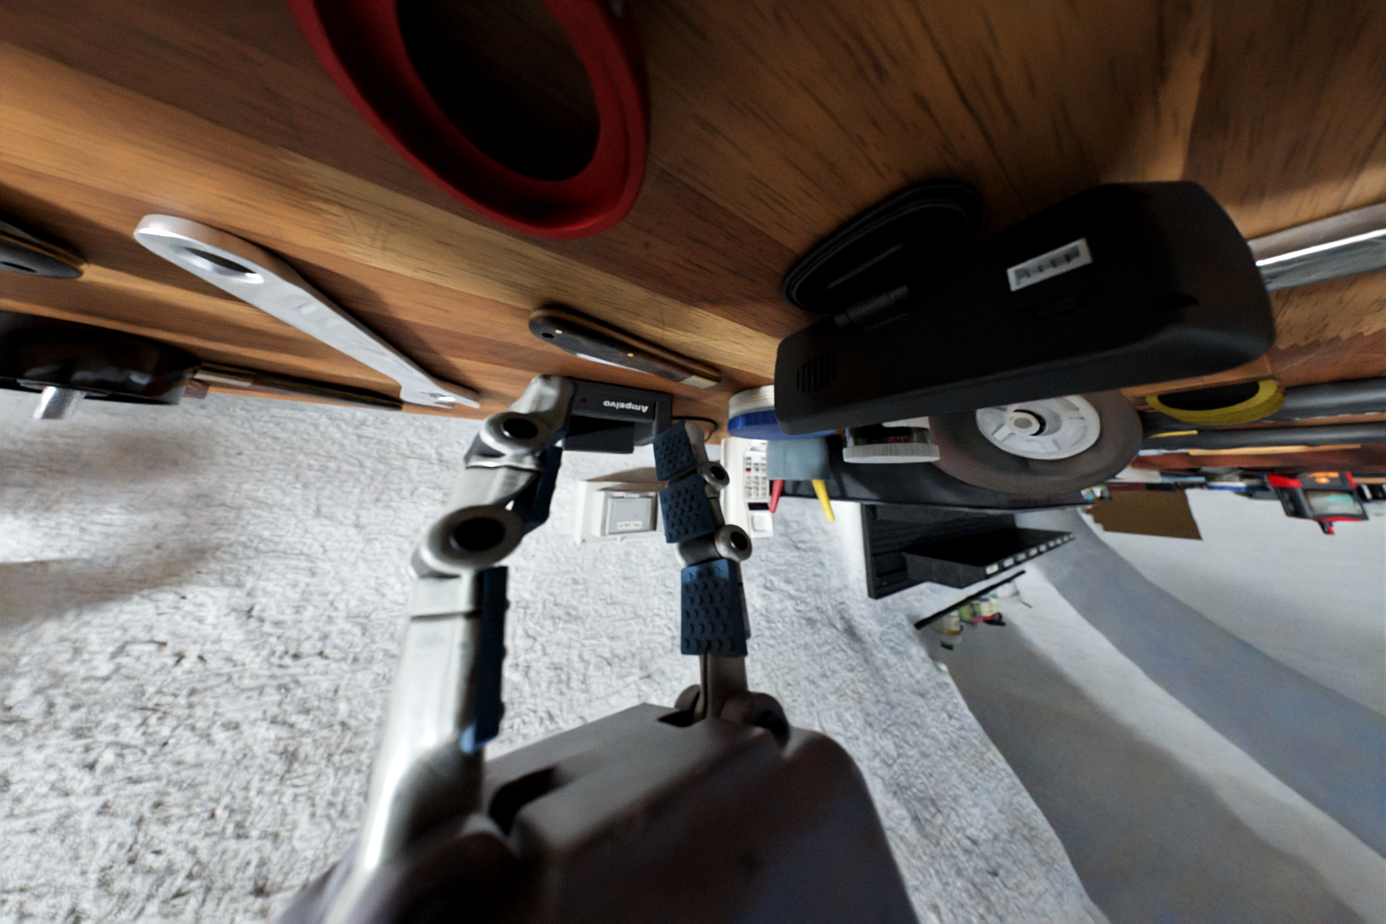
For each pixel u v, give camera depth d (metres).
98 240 0.093
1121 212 0.058
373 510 0.356
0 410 0.264
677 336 0.147
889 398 0.087
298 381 0.227
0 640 0.226
